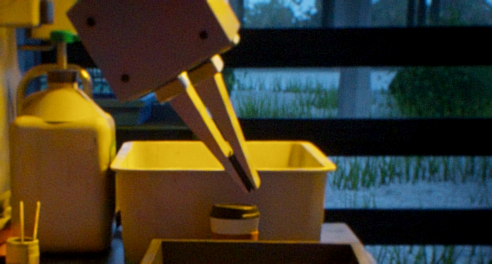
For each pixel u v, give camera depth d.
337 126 3.939
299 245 1.409
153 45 0.774
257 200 1.526
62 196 1.642
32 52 3.627
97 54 0.784
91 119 1.629
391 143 3.946
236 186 1.522
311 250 1.409
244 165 0.820
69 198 1.642
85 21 0.775
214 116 0.806
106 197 1.649
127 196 1.533
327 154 3.960
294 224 1.533
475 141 3.936
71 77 1.662
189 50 0.771
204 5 0.755
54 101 1.647
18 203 1.648
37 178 1.638
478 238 4.007
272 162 1.876
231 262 1.419
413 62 3.886
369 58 3.887
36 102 1.662
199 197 1.527
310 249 1.409
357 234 4.017
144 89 0.790
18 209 1.650
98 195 1.641
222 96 0.798
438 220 3.997
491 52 3.872
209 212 1.532
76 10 0.773
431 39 3.868
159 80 0.785
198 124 0.811
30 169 1.635
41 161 1.632
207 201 1.528
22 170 1.636
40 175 1.636
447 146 3.942
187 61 0.775
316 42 3.881
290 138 3.952
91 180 1.636
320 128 3.942
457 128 3.928
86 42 0.782
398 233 4.011
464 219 3.994
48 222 1.651
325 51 3.887
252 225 1.454
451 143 3.940
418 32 3.865
